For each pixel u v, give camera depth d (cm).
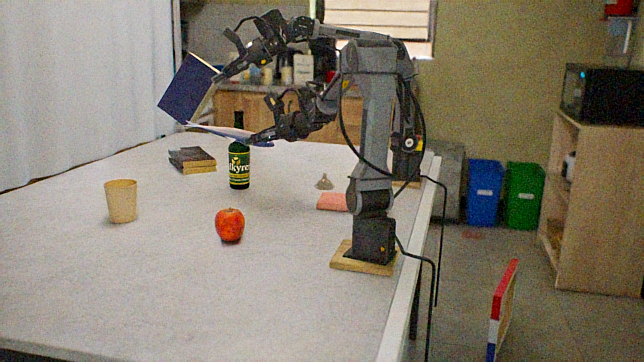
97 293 96.0
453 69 378.0
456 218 371.2
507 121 379.8
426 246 330.9
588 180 264.7
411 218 138.3
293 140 138.2
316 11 404.1
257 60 145.9
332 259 109.7
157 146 208.1
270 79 345.8
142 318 88.4
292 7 388.6
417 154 166.3
